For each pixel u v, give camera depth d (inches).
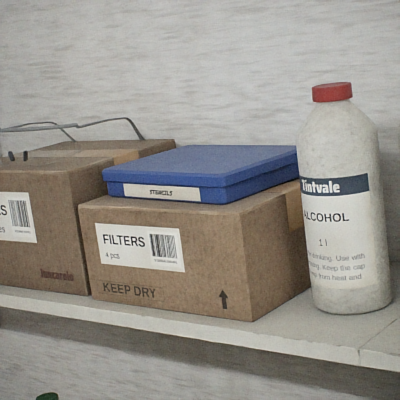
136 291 40.08
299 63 42.71
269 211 36.92
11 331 62.88
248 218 35.75
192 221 36.92
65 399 60.85
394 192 41.20
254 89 44.73
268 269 36.98
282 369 48.05
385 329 33.65
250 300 36.06
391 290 36.35
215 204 37.30
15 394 64.46
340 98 34.51
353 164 34.20
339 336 33.57
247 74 44.77
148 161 42.26
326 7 41.08
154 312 39.16
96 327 56.94
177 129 48.58
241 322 36.47
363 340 32.88
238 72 45.09
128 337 55.25
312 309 36.87
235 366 50.16
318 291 36.18
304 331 34.55
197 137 47.83
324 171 34.44
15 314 62.08
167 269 38.49
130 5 48.53
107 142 49.80
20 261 45.22
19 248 45.02
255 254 36.21
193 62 46.75
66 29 52.08
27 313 61.18
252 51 44.25
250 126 45.44
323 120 34.48
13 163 46.27
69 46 52.27
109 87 51.04
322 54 41.81
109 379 57.39
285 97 43.68
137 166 41.23
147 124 49.88
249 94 45.00
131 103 50.26
